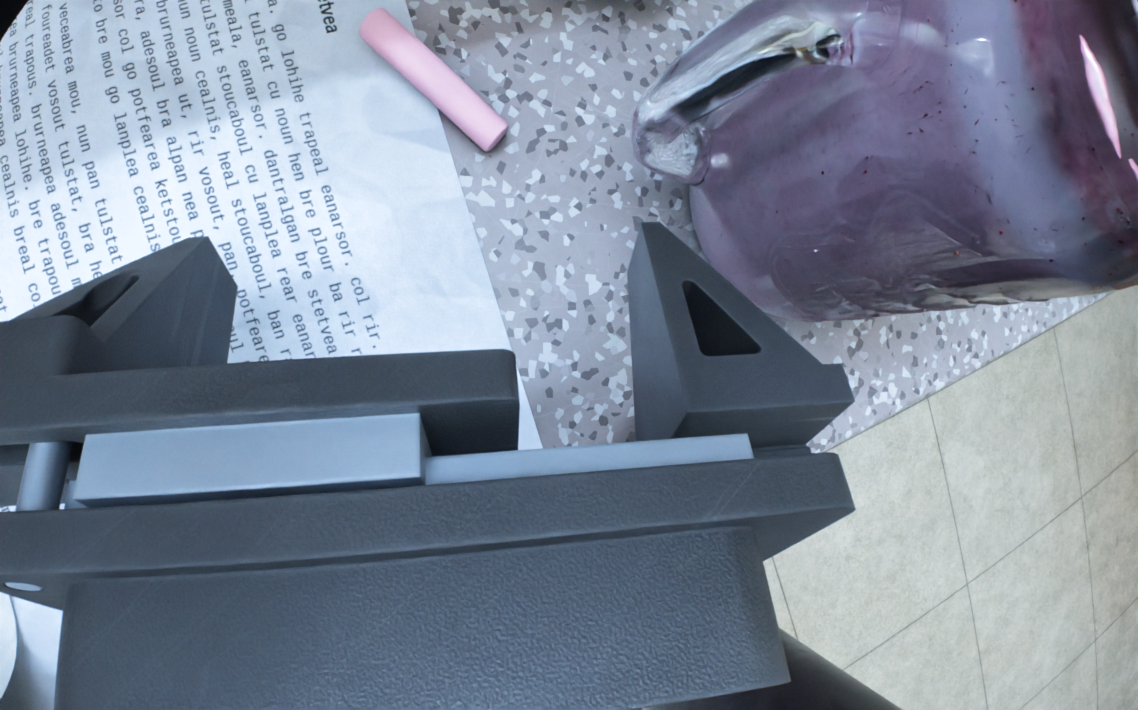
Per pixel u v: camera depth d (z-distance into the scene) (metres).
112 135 0.129
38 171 0.124
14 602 0.128
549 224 0.163
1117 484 1.561
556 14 0.159
